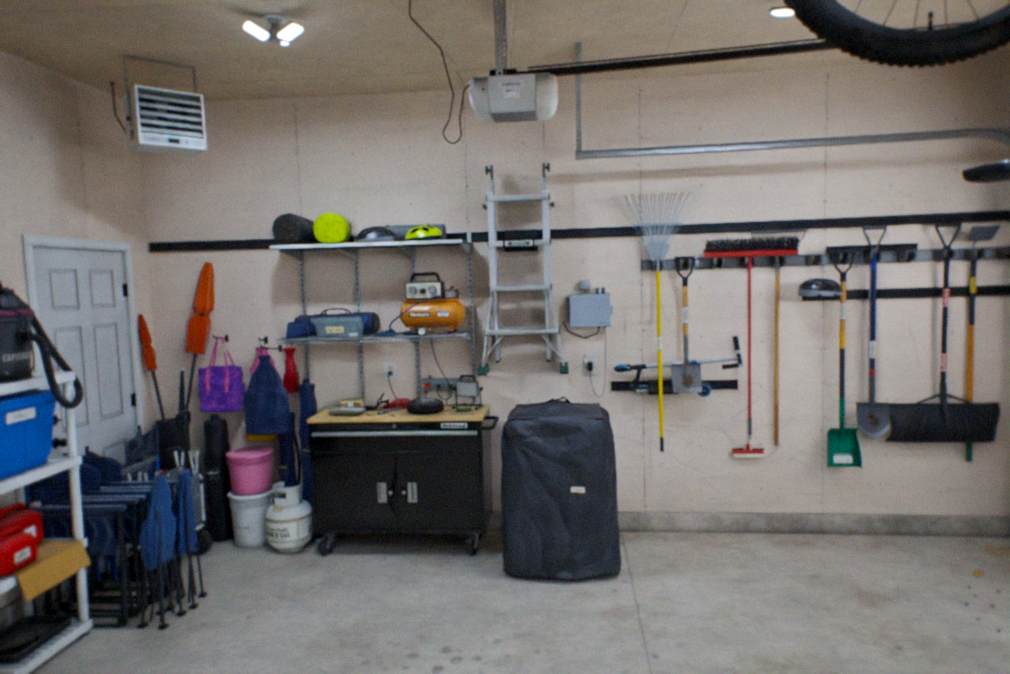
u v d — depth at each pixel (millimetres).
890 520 4846
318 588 4254
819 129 4701
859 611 3800
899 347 4772
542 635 3614
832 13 1501
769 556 4537
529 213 4923
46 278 4229
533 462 4153
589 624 3713
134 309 5006
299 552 4831
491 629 3690
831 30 1509
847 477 4877
